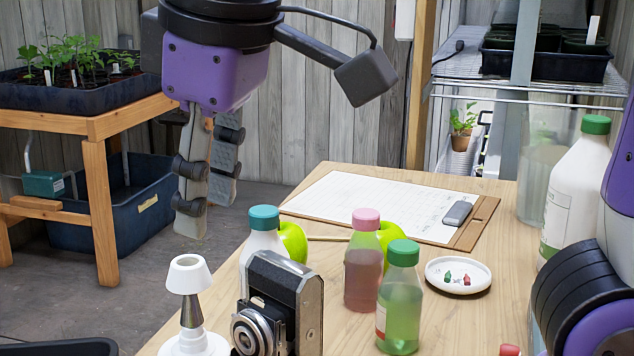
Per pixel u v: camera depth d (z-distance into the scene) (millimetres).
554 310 325
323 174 1182
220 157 415
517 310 738
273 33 336
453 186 1130
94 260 2721
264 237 654
